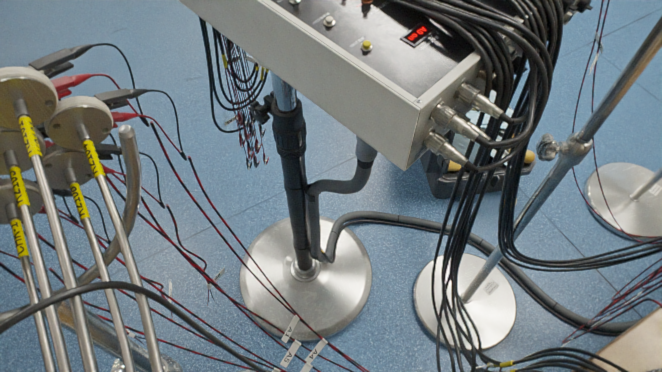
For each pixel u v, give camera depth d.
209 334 0.358
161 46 1.974
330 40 0.527
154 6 2.116
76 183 0.358
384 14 0.551
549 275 1.424
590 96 1.816
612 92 0.635
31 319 1.355
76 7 2.113
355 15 0.550
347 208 1.551
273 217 1.533
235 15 0.622
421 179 1.612
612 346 0.555
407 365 1.285
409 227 1.512
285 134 0.805
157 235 1.499
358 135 0.584
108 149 0.396
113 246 0.326
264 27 0.586
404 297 1.388
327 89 0.568
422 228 1.501
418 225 1.505
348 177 1.617
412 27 0.538
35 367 1.284
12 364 1.288
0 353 1.304
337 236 1.439
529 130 0.502
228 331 1.335
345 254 1.419
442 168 1.301
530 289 1.388
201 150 1.680
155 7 2.112
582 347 1.309
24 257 0.335
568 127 1.734
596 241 1.484
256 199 1.570
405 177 1.616
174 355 1.300
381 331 1.334
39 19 2.069
